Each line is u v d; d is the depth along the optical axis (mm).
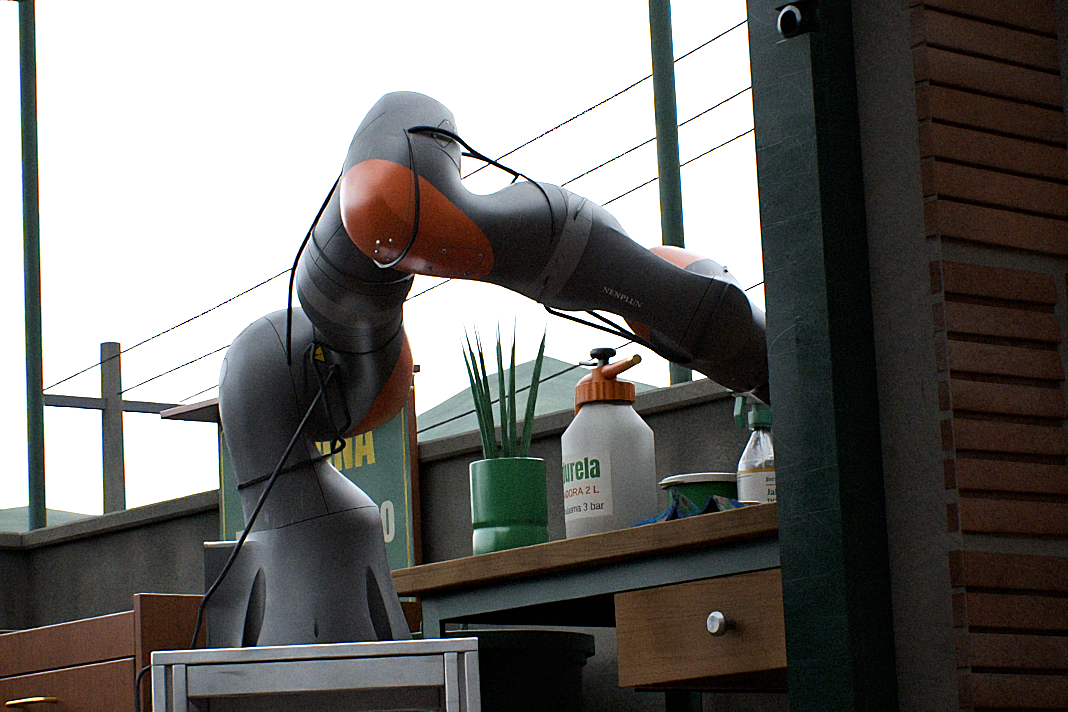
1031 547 2306
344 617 3832
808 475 2304
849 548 2275
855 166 2344
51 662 5109
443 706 4086
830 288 2306
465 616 4538
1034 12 2399
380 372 3893
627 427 4342
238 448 3913
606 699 4996
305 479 3880
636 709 4940
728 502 4166
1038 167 2373
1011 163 2353
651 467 4362
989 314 2310
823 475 2292
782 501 2340
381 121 3626
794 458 2334
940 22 2326
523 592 4325
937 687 2258
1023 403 2319
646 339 3777
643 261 3696
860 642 2267
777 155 2371
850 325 2313
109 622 4987
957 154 2314
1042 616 2294
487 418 4534
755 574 3968
